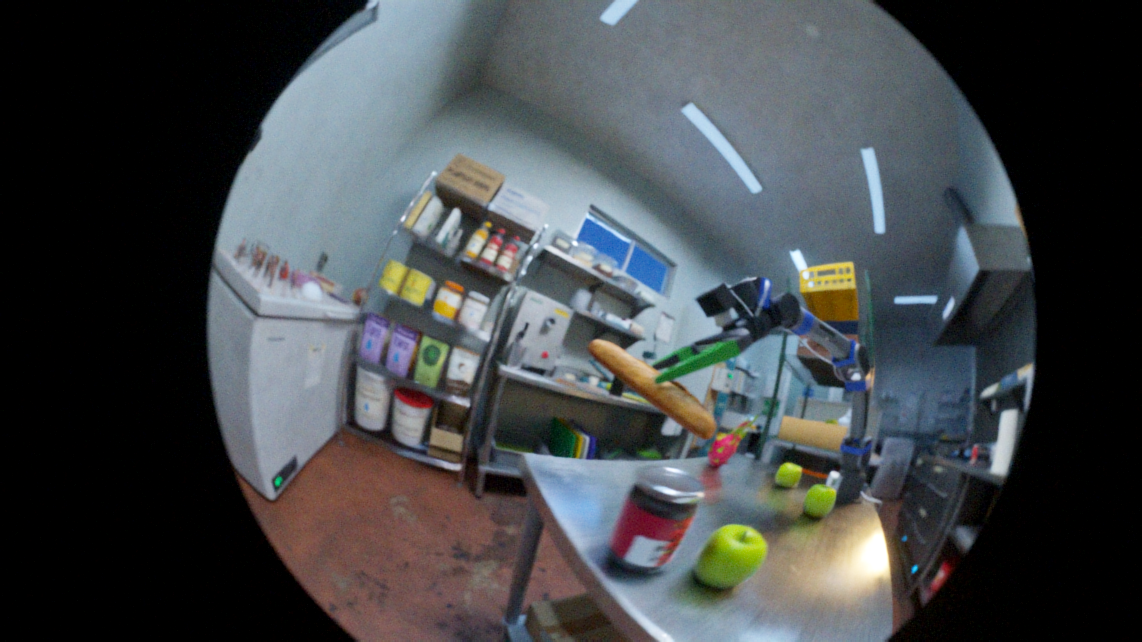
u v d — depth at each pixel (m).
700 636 0.058
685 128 1.683
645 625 0.075
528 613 0.247
